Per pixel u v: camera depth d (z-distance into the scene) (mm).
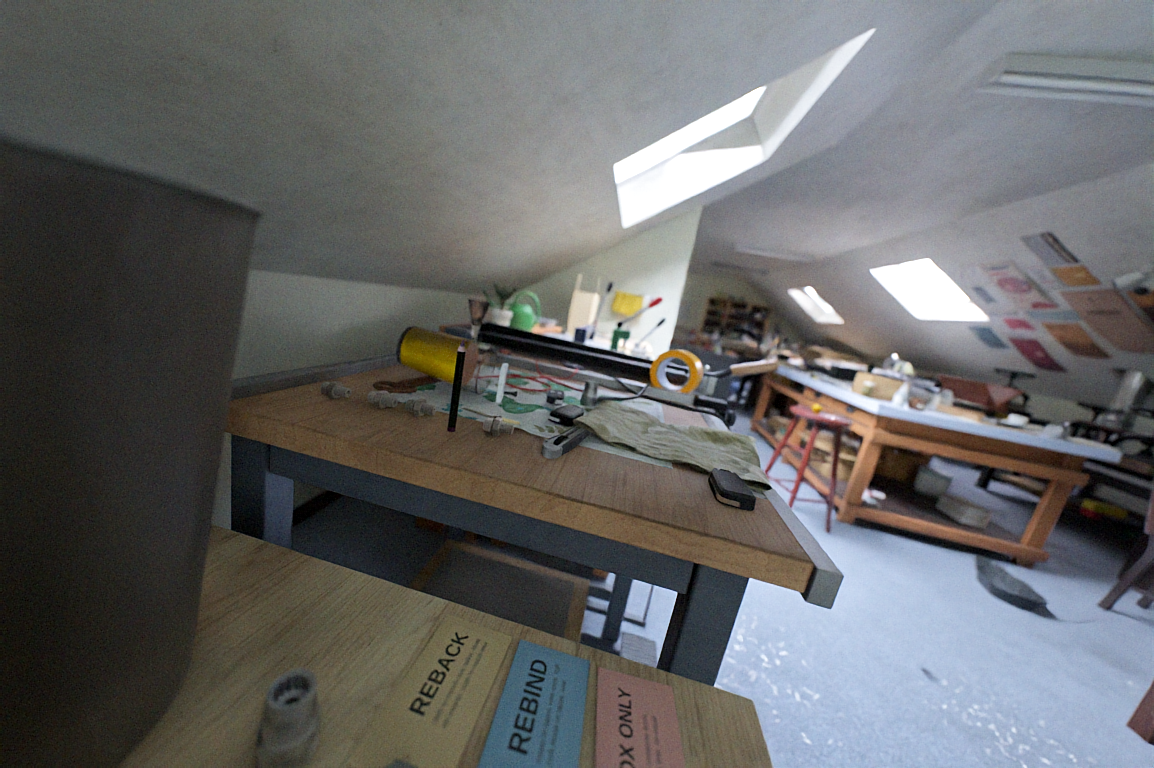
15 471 131
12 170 107
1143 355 3510
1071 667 1629
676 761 262
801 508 2708
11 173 107
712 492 454
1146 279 3002
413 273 1870
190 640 247
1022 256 3688
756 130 2501
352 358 1752
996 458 2337
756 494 471
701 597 398
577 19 787
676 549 368
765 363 1092
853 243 5477
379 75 724
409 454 410
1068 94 1915
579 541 422
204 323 169
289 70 644
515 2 693
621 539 377
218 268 167
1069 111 2139
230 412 443
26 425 129
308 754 226
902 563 2218
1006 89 1956
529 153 1223
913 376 5248
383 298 1873
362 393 573
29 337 122
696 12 911
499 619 350
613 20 829
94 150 640
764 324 11625
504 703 279
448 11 658
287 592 338
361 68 695
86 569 159
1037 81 1858
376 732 247
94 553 159
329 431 428
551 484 401
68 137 603
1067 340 4016
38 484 137
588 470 452
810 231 5284
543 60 859
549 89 963
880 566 2143
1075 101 2058
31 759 169
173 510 187
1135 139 2265
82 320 130
